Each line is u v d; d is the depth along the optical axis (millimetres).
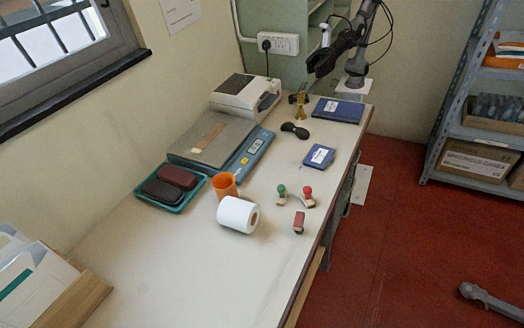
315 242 823
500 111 1608
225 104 1205
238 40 1433
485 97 1677
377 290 1489
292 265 780
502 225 1683
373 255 1630
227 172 930
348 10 1764
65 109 785
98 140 897
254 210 836
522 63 1297
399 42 1840
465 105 1710
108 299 761
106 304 752
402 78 1984
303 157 1084
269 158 1099
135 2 886
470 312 1374
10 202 727
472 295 1330
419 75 1919
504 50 1389
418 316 1383
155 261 829
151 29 963
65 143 809
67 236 889
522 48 1320
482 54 1303
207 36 1221
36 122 715
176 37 1070
